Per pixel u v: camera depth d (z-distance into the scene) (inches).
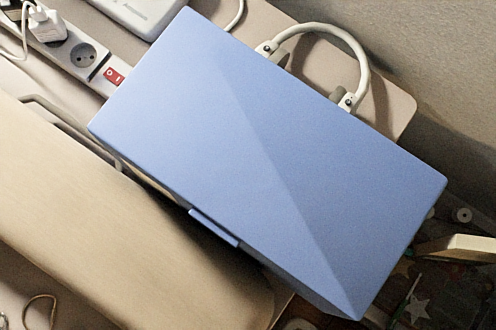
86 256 24.58
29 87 30.62
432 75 30.26
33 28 27.82
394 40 29.63
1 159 25.51
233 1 32.01
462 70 28.11
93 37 31.36
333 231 20.35
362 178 20.82
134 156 20.86
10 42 31.20
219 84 21.57
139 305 24.14
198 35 22.02
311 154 20.99
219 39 22.00
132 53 31.18
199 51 21.87
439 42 27.29
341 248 20.21
